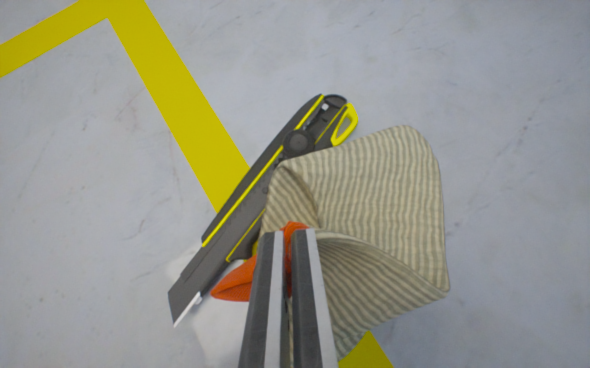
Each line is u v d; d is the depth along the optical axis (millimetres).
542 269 160
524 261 162
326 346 56
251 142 199
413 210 170
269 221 165
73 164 208
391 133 172
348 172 158
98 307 179
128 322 175
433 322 159
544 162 176
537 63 193
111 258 187
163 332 172
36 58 238
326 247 130
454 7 211
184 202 192
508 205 171
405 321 160
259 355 55
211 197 191
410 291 132
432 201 171
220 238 170
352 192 161
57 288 185
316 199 156
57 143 214
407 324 160
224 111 207
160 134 208
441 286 147
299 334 59
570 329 152
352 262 134
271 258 84
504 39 200
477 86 193
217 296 138
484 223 170
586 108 182
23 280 189
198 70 219
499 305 158
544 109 184
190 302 162
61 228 196
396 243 166
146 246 187
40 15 251
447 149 184
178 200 193
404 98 196
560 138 179
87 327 177
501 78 193
